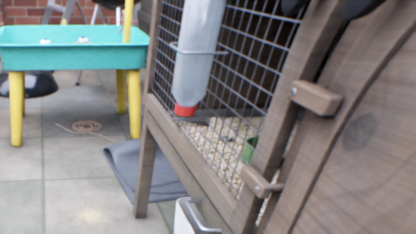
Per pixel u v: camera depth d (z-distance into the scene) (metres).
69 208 1.330
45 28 1.825
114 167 1.591
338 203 0.336
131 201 1.372
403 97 0.283
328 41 0.353
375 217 0.301
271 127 0.422
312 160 0.359
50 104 2.241
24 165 1.592
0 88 2.331
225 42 0.932
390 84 0.291
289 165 0.424
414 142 0.275
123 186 1.462
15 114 1.646
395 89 0.288
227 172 0.782
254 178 0.439
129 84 1.647
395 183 0.285
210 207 0.645
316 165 0.354
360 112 0.311
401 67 0.287
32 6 3.213
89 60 1.525
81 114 2.113
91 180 1.499
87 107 2.212
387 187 0.291
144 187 1.199
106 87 2.548
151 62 0.906
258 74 0.999
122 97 2.045
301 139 0.400
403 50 0.287
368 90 0.305
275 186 0.431
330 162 0.342
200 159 0.649
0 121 2.001
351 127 0.318
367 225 0.308
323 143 0.343
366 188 0.307
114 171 1.562
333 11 0.338
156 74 0.962
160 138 0.917
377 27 0.300
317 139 0.350
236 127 0.990
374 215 0.301
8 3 3.177
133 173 1.544
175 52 0.933
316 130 0.351
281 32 0.936
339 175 0.333
